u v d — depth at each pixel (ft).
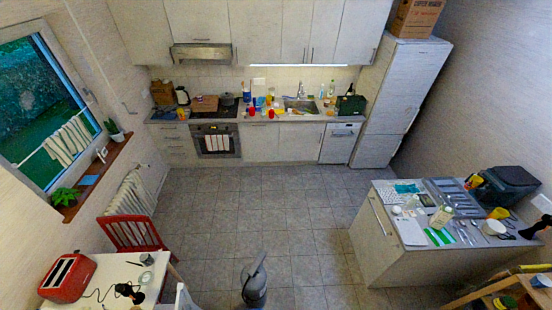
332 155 10.153
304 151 9.945
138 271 4.858
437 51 6.856
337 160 10.403
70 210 5.109
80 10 5.535
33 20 4.685
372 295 6.691
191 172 10.392
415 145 9.086
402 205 5.654
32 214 4.287
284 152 9.931
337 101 8.675
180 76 9.143
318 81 9.578
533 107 5.118
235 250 7.655
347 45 7.608
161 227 8.260
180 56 7.210
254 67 9.024
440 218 4.927
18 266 4.025
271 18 6.936
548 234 4.894
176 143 9.274
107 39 6.492
